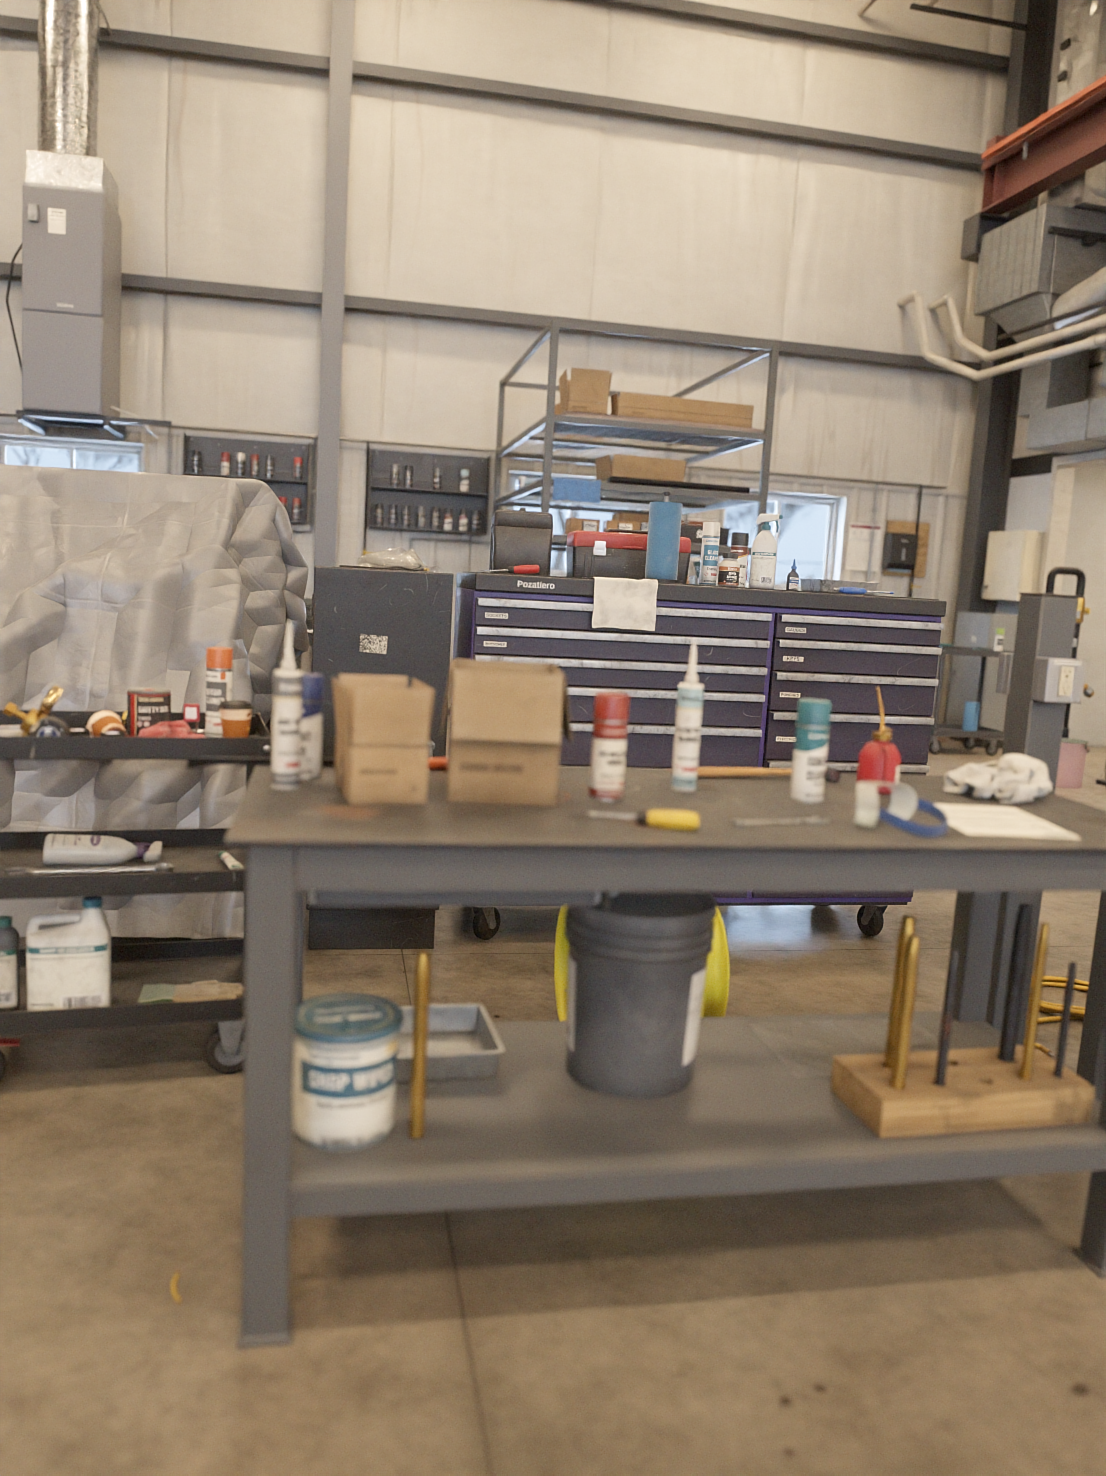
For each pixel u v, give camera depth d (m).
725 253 10.077
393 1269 2.037
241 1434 1.619
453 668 1.986
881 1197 2.378
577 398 7.423
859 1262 2.138
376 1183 1.815
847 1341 1.905
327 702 3.562
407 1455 1.600
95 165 8.210
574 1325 1.910
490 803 2.016
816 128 9.918
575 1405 1.720
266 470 9.337
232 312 9.365
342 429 9.681
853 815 2.108
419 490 9.632
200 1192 2.248
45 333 8.281
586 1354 1.839
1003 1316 1.993
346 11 8.944
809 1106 2.173
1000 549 10.118
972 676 10.090
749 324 10.241
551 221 9.751
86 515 3.823
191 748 2.586
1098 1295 2.067
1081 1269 2.148
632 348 10.067
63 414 8.459
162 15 8.920
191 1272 1.990
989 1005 2.847
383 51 9.274
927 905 4.704
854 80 10.055
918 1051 2.465
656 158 9.847
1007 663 2.810
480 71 9.451
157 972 2.983
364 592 3.533
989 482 10.432
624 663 3.731
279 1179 1.778
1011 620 9.872
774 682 3.871
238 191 9.215
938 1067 2.120
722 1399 1.751
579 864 1.794
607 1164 1.913
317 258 9.427
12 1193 2.198
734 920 4.337
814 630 3.870
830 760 3.957
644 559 4.081
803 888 1.877
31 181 8.143
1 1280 1.929
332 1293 1.957
